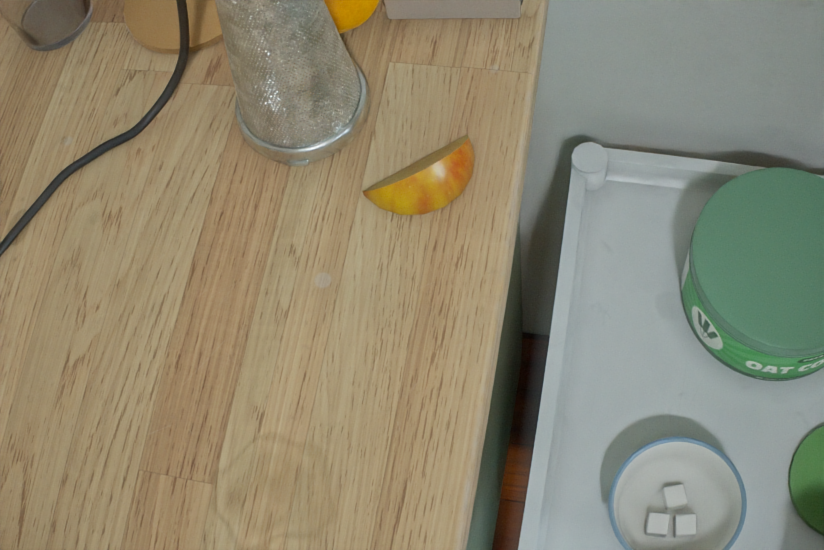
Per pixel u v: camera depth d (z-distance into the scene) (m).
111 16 0.711
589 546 0.764
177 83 0.651
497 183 0.623
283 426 0.575
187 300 0.613
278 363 0.591
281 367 0.589
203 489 0.564
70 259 0.633
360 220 0.622
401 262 0.609
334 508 0.553
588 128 0.909
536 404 1.507
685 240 0.857
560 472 0.790
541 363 1.408
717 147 0.896
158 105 0.655
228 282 0.615
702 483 0.760
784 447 0.777
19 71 0.701
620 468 0.740
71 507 0.567
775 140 0.867
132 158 0.658
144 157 0.657
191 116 0.666
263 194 0.637
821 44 0.737
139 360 0.600
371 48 0.673
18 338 0.614
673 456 0.761
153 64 0.688
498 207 0.617
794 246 0.764
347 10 0.642
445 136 0.640
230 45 0.570
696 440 0.742
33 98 0.689
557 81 0.854
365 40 0.676
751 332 0.741
